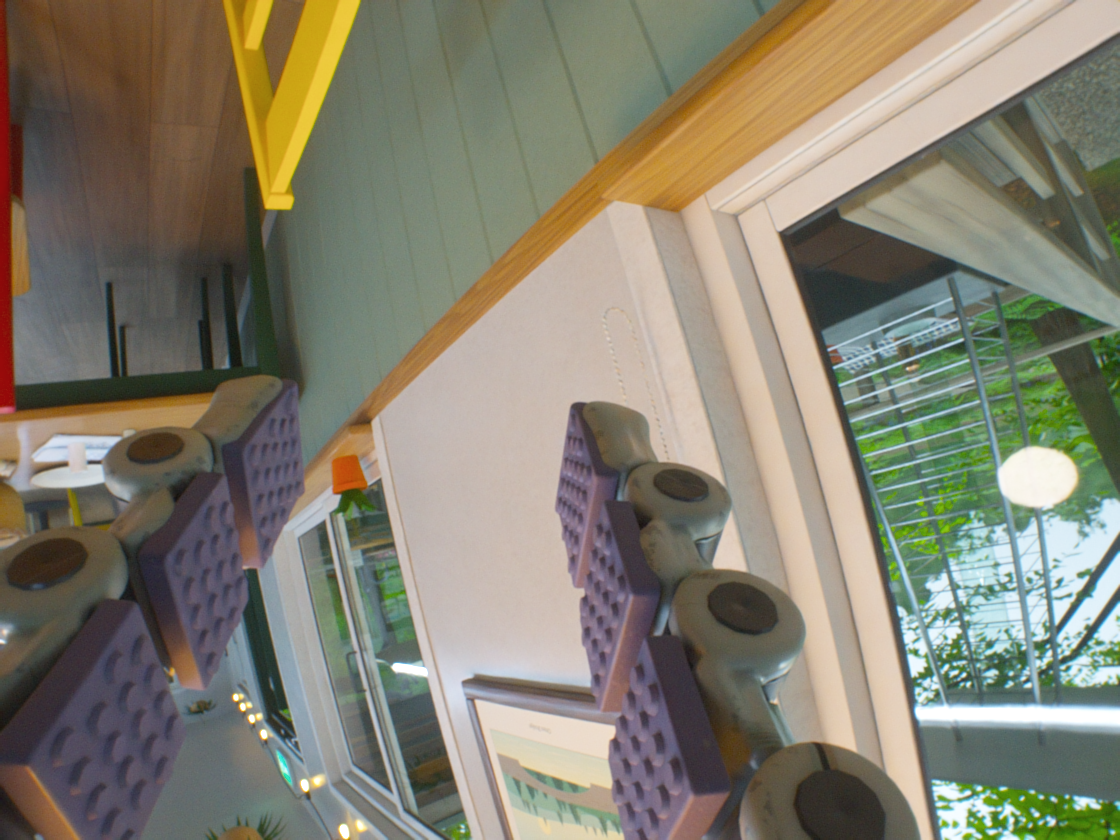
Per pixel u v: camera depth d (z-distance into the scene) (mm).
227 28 1136
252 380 93
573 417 102
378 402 1145
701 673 55
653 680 56
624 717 63
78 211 1517
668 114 513
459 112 809
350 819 2055
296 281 1588
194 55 1173
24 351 2145
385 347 1094
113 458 69
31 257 1628
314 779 2569
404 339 1020
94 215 1559
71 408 1185
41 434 1219
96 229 1622
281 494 94
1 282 826
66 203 1469
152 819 3189
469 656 978
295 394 97
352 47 1136
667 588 67
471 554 922
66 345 2221
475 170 785
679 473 85
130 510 64
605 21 559
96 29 1033
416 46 894
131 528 59
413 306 978
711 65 468
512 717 858
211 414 84
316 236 1400
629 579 66
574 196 629
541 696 775
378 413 1166
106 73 1135
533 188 687
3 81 885
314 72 418
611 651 71
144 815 51
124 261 1833
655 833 50
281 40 1219
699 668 56
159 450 71
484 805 1026
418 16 881
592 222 622
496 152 741
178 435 75
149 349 2527
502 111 721
